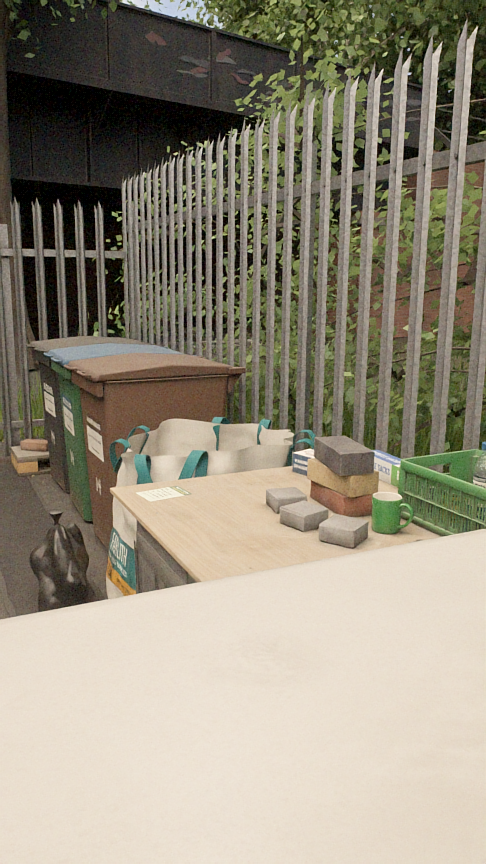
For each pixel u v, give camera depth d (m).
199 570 1.622
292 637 0.643
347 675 0.570
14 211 5.084
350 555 0.874
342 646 0.622
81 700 0.542
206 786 0.435
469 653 0.602
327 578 0.792
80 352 4.072
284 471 2.466
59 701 0.541
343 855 0.375
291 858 0.374
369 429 5.946
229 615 0.696
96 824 0.404
